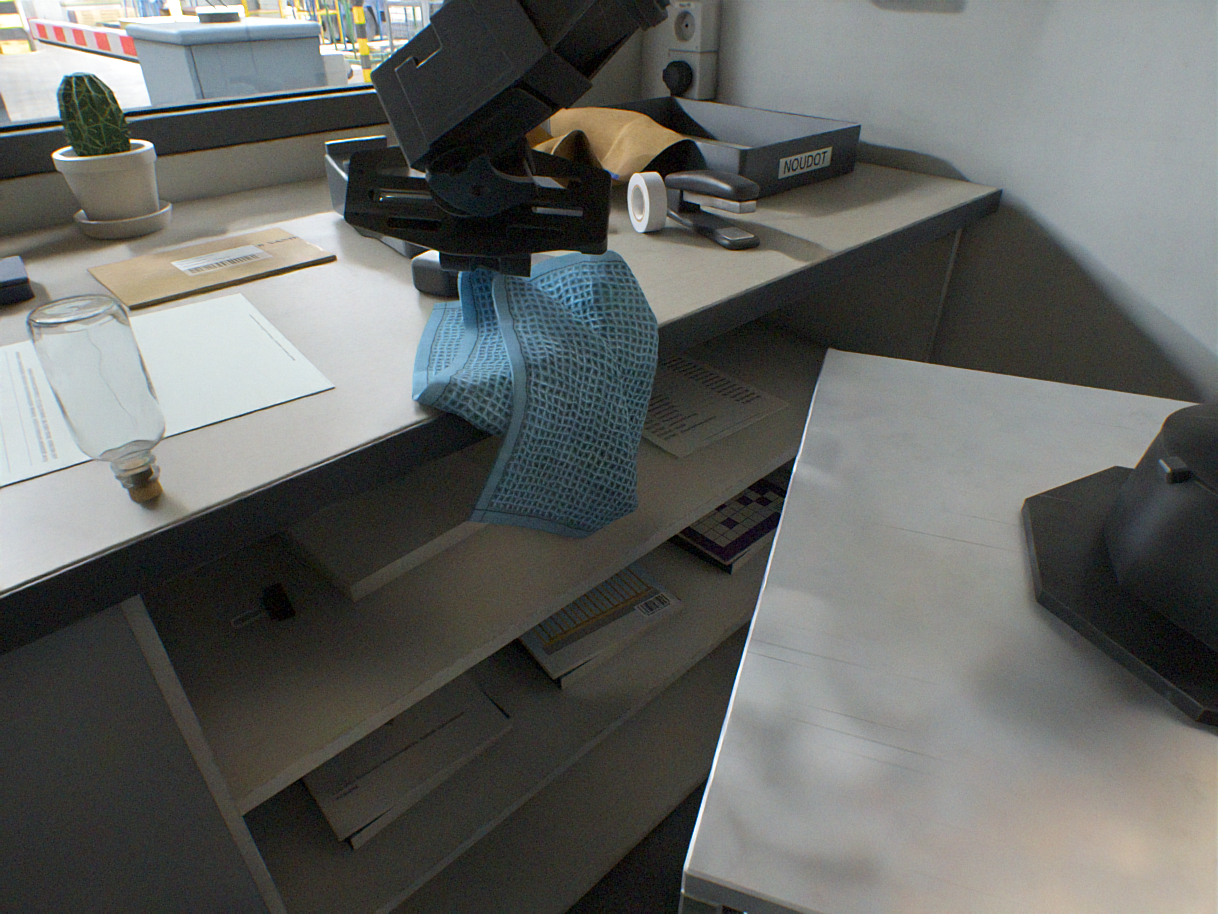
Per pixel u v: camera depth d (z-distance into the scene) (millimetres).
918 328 1065
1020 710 334
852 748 318
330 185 791
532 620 699
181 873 476
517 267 468
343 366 509
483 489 482
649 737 1181
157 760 431
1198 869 273
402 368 506
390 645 662
